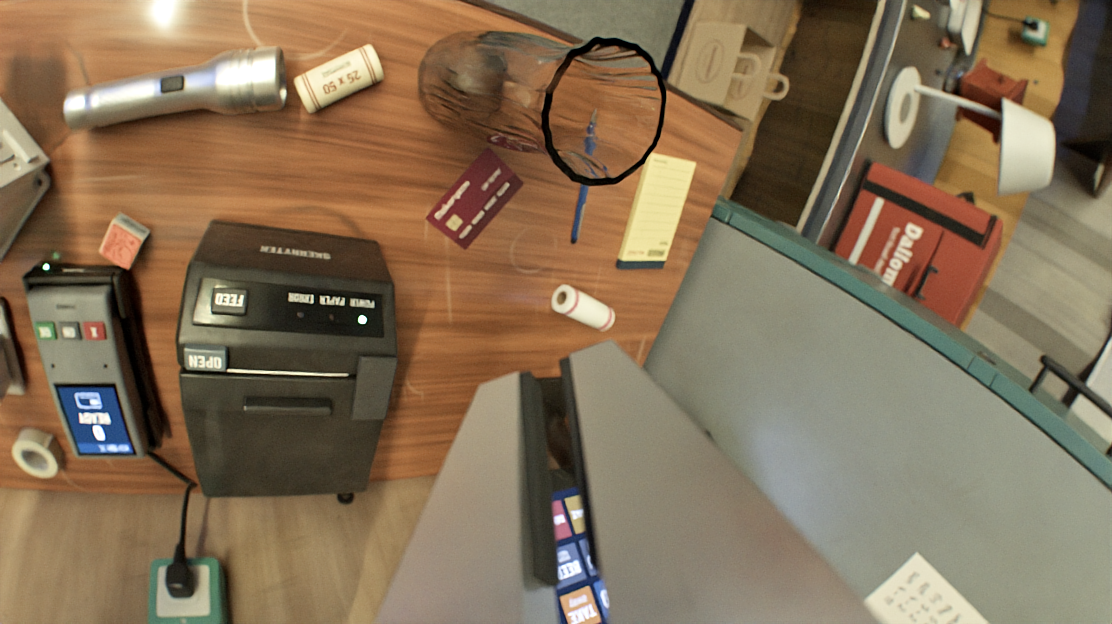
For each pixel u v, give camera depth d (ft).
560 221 1.457
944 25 2.219
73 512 0.913
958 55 2.529
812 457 1.402
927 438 1.047
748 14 3.758
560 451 1.659
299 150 0.955
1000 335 2.542
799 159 4.259
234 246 0.831
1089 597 0.464
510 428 0.193
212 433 0.768
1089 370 1.776
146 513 1.088
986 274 2.239
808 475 1.406
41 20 0.444
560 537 1.122
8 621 0.487
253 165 0.913
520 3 3.528
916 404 1.093
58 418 0.859
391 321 0.927
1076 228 1.870
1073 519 0.585
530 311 1.601
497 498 0.165
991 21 2.251
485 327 1.539
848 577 1.196
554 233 1.471
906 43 2.053
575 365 0.208
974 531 0.855
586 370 0.202
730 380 1.748
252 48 0.772
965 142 2.670
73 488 0.967
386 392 0.911
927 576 0.952
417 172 1.141
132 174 0.752
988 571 0.780
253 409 0.751
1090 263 1.808
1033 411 0.761
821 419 1.388
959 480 0.933
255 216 0.977
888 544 1.098
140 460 1.087
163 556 0.999
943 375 1.022
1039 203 2.141
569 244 1.526
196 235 0.913
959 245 1.923
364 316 0.886
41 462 0.836
